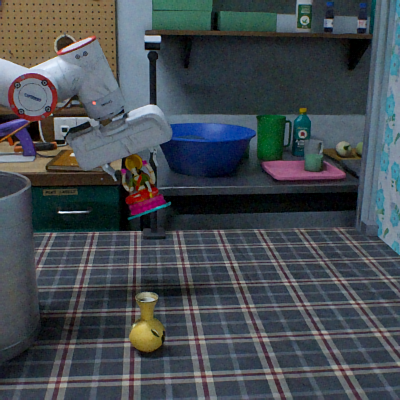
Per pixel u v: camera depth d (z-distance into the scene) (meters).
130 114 1.097
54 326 1.048
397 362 0.946
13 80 0.900
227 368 0.925
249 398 0.847
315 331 1.046
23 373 0.899
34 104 0.909
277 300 1.168
